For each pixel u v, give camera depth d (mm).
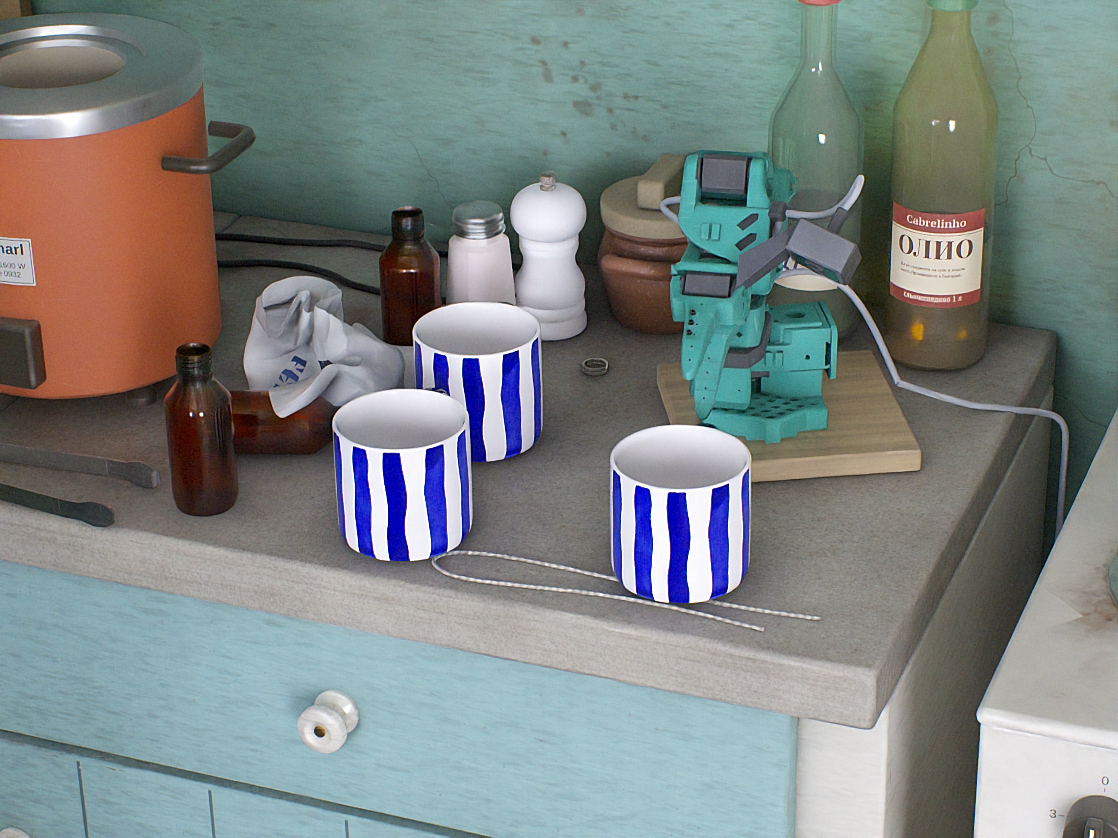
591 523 1878
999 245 2124
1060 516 2063
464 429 1816
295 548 1856
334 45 2265
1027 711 1597
